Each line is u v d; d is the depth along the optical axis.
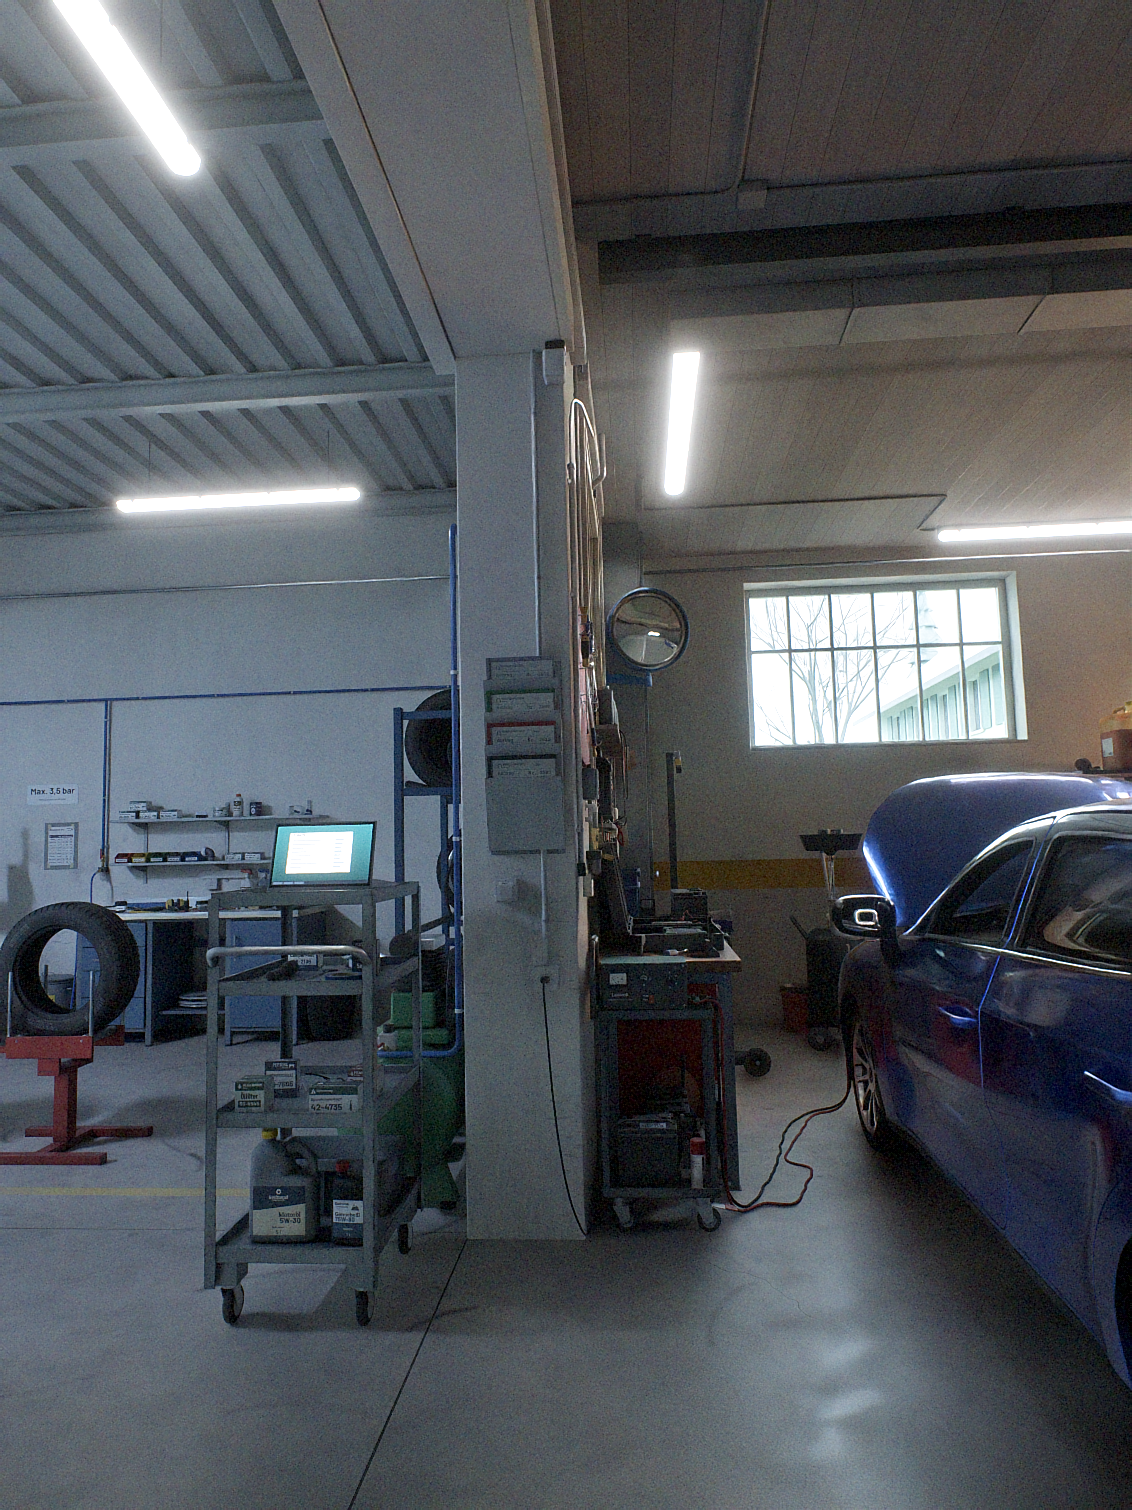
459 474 3.487
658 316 3.877
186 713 7.414
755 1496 1.934
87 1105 5.053
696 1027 4.391
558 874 3.320
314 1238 2.768
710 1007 3.354
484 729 3.390
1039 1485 1.946
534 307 3.213
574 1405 2.261
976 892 3.883
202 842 7.306
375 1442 2.138
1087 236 3.237
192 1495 1.977
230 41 3.256
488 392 3.507
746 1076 5.334
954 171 3.068
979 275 3.597
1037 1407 2.210
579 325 3.664
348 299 4.768
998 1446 2.073
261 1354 2.522
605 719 4.261
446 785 5.203
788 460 5.393
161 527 7.512
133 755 7.418
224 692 7.404
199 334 5.099
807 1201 3.488
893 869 4.079
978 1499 1.910
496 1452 2.093
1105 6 2.466
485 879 3.340
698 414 4.781
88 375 5.509
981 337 4.102
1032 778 4.516
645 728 6.312
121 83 2.785
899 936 3.649
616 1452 2.083
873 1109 3.981
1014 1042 2.356
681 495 5.902
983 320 3.739
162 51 3.290
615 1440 2.125
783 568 7.127
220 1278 2.657
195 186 3.962
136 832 7.357
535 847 3.279
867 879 6.864
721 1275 2.914
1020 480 5.786
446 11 2.063
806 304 3.643
